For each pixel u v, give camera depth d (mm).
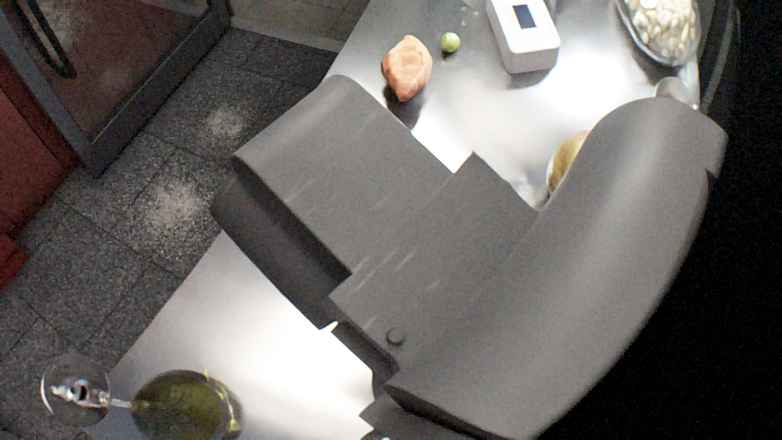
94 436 330
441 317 85
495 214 98
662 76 451
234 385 374
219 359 401
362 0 2026
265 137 120
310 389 353
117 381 393
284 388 361
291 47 1927
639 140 54
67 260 1421
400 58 591
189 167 1617
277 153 114
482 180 103
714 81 974
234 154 120
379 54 663
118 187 1617
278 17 2081
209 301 458
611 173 55
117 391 382
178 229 1441
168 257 1370
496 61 592
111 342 1165
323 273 114
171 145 1708
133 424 345
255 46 1984
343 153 113
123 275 1346
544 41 545
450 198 102
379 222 102
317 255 112
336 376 358
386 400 74
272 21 2071
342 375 357
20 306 1294
